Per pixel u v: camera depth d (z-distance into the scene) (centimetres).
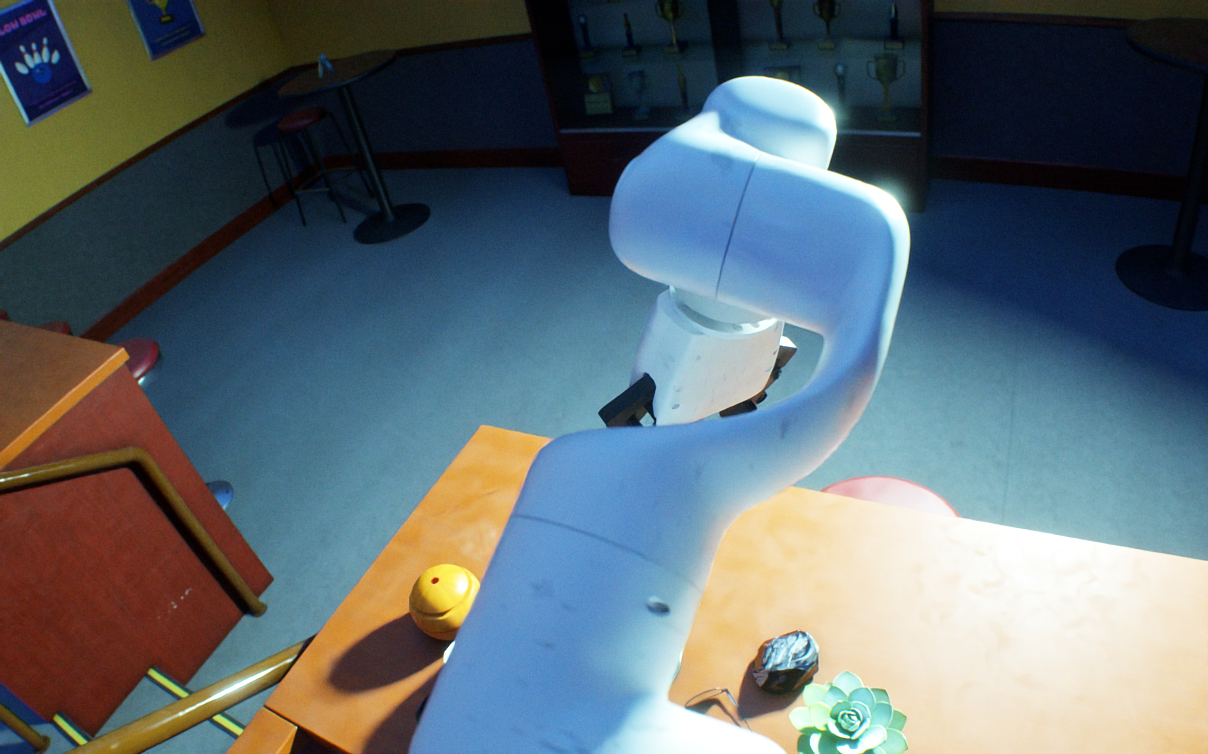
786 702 86.8
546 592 26.2
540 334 352.3
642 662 26.0
